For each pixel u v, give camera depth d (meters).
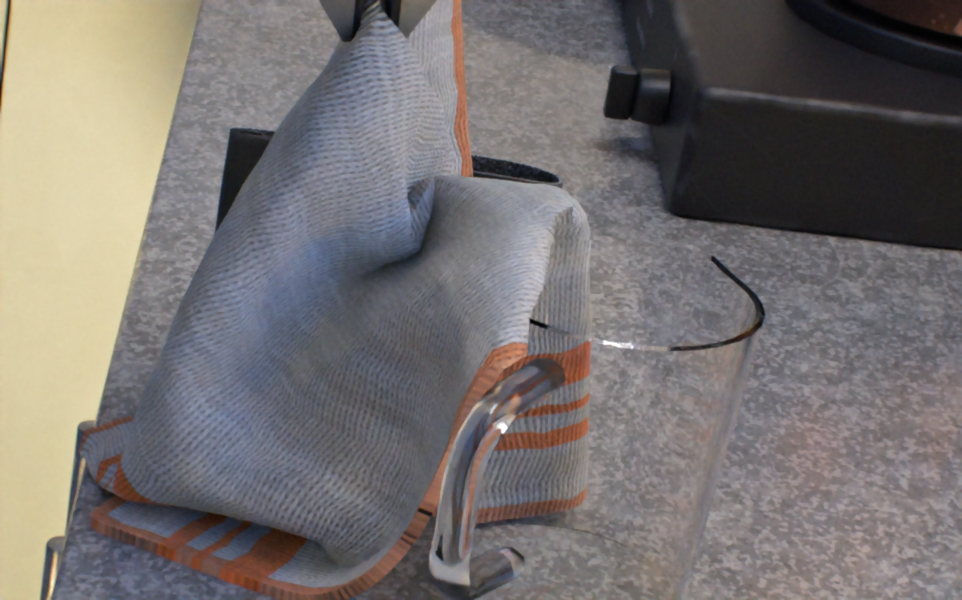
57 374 1.524
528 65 1.241
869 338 0.994
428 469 0.734
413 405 0.740
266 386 0.763
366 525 0.752
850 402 0.937
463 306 0.717
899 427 0.923
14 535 1.573
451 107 0.804
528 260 0.721
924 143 1.068
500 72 1.225
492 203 0.750
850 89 1.079
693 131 1.064
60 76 1.440
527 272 0.716
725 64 1.086
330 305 0.771
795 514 0.850
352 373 0.750
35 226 1.481
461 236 0.746
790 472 0.878
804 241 1.079
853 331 0.998
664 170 1.108
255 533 0.779
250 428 0.757
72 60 1.436
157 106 1.449
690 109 1.064
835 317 1.008
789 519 0.846
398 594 0.766
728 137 1.065
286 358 0.767
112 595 0.743
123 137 1.457
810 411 0.925
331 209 0.742
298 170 0.735
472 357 0.707
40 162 1.463
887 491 0.875
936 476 0.891
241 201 0.747
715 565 0.810
